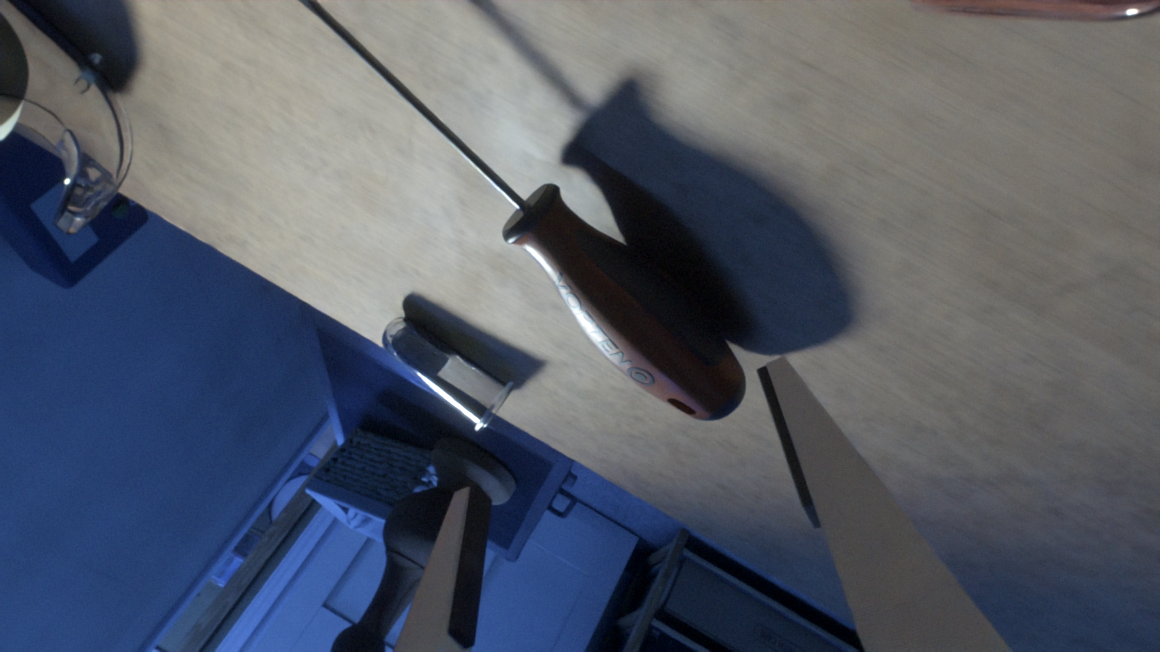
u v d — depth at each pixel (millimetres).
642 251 188
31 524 987
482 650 2670
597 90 155
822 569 284
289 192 254
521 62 159
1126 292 132
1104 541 189
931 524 222
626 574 3063
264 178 255
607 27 141
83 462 1019
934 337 163
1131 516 177
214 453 1392
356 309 305
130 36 226
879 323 168
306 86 202
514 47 156
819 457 105
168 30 213
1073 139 116
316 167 233
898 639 80
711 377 182
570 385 265
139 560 1342
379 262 263
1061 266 134
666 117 151
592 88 155
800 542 275
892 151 133
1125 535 184
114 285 883
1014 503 195
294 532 2869
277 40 193
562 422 294
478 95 173
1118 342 141
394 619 1048
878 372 181
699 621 2551
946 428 185
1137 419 154
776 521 271
